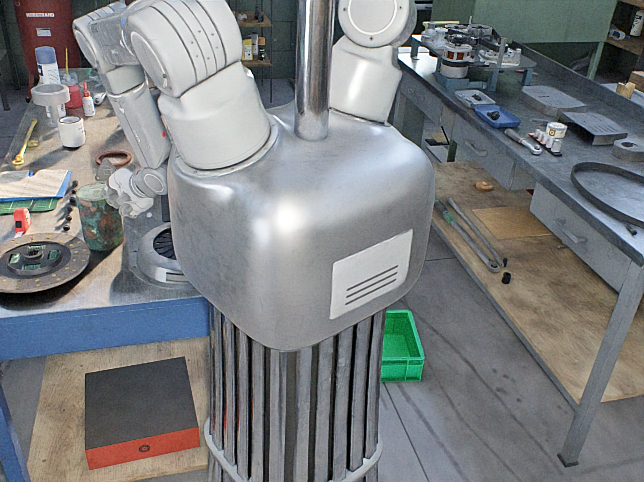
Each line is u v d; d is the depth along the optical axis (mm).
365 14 944
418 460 2068
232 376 1114
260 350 1001
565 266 2652
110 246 1521
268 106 4944
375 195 872
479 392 2350
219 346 1123
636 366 2130
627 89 2711
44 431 1849
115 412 1814
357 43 965
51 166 1904
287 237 809
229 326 1058
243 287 880
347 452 1220
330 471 1221
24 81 5076
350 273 892
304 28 840
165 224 1557
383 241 915
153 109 1185
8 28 4846
